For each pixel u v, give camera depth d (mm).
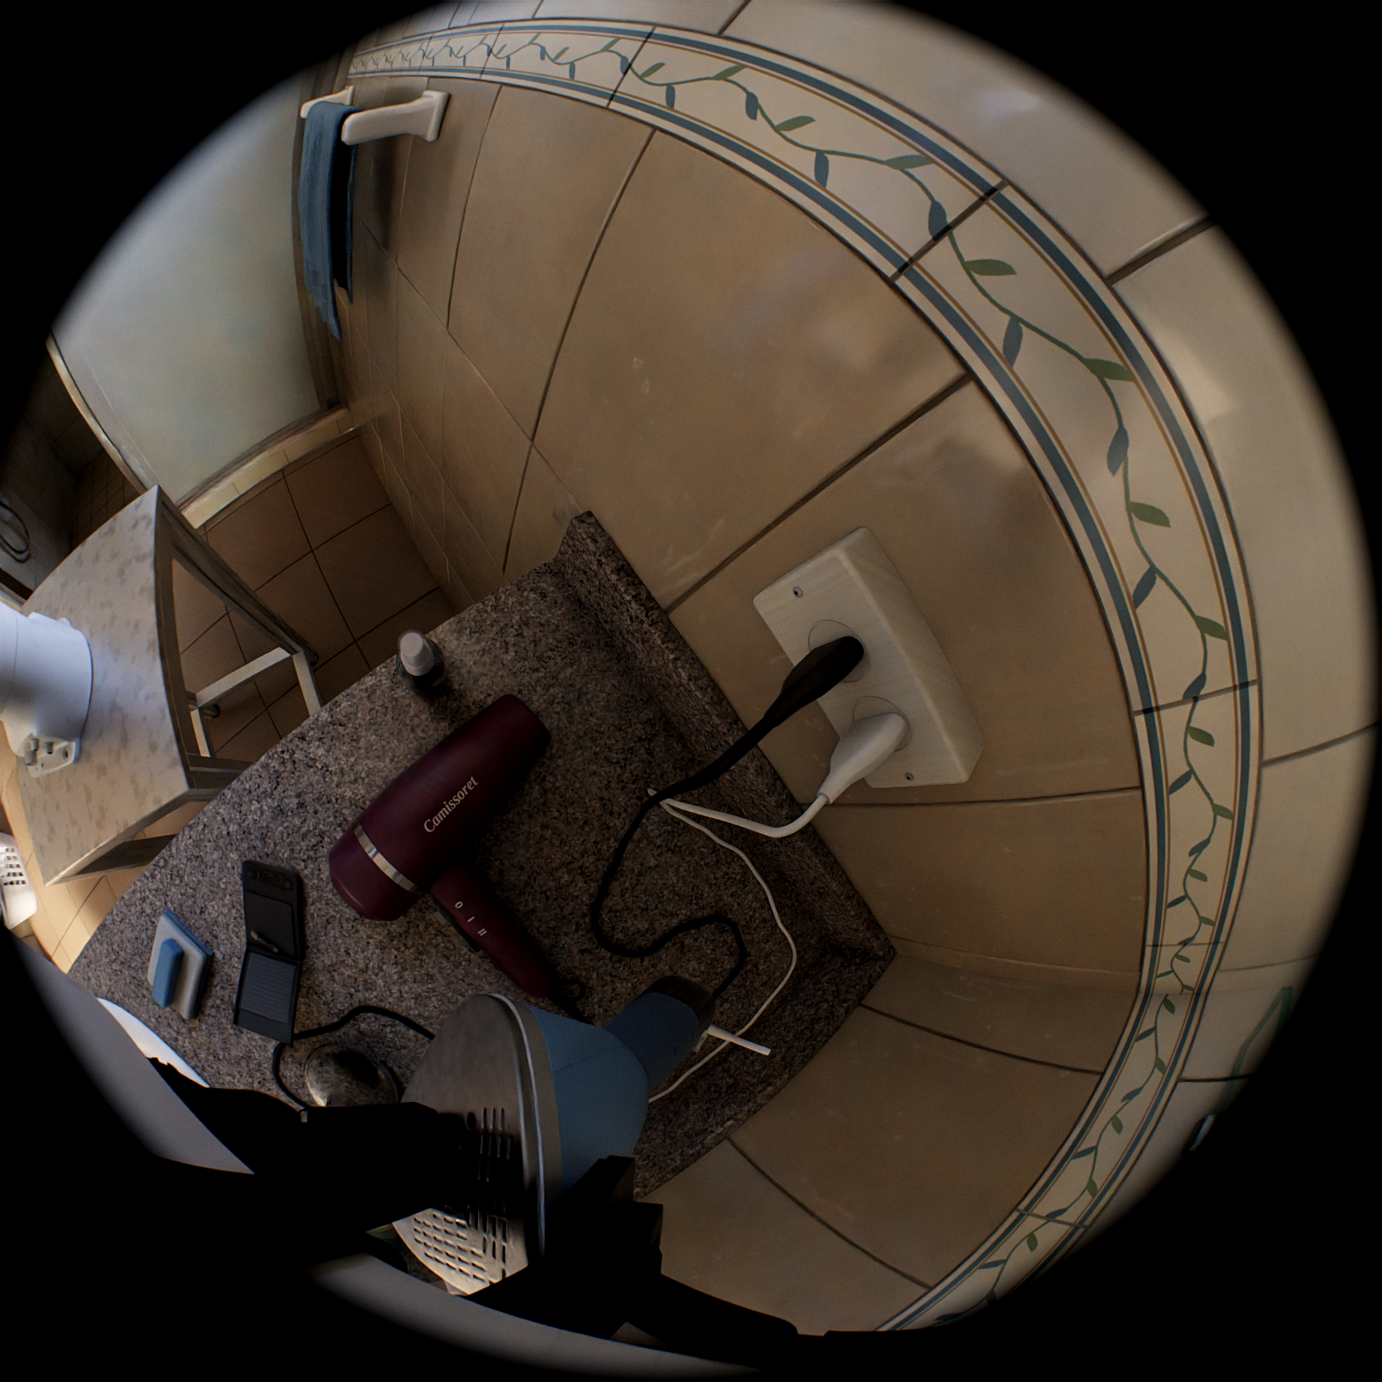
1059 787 173
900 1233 95
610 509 345
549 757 393
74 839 134
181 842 220
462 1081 63
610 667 434
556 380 293
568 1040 86
